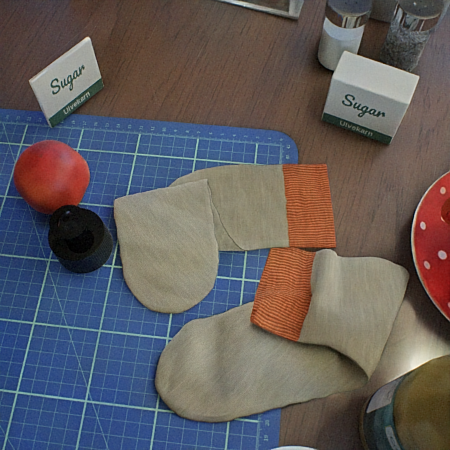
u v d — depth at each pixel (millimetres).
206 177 439
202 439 363
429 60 494
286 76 488
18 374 382
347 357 383
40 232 427
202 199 418
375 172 447
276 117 470
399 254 417
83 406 373
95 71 464
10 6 529
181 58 498
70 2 530
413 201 435
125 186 442
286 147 455
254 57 497
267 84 485
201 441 363
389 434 292
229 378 372
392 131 439
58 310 401
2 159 455
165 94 482
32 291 407
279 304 390
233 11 521
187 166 449
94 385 379
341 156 453
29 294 406
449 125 465
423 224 408
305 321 388
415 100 476
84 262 395
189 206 416
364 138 460
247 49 501
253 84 485
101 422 368
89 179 426
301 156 454
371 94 412
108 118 470
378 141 459
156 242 411
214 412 366
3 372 383
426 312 398
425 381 265
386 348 388
